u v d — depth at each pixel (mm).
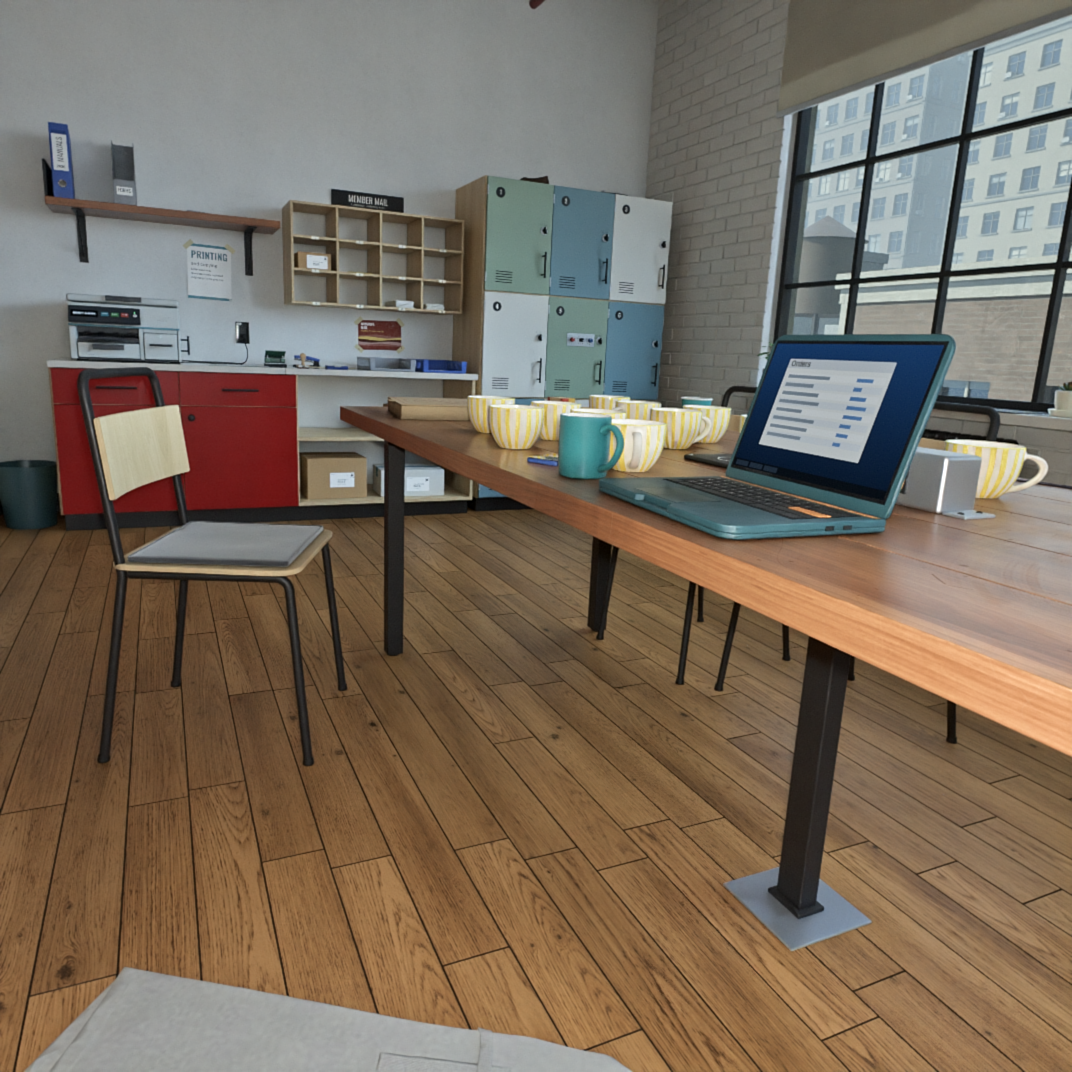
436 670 2371
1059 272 2957
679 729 2066
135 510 3859
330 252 4373
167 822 1569
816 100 3816
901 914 1403
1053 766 1963
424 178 4634
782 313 4280
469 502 4816
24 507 3777
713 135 4579
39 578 3069
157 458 1929
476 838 1564
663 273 4796
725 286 4566
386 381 4767
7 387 4006
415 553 3705
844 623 654
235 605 2864
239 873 1429
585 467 1220
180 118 4065
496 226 4347
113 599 2868
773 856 1552
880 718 2187
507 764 1851
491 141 4749
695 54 4690
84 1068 1030
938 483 1068
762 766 1896
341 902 1374
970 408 1985
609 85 4979
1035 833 1672
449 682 2290
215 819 1586
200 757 1818
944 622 611
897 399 952
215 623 2674
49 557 3359
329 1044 1081
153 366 3744
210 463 3955
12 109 3774
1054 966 1297
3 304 3925
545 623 2828
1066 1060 1119
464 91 4621
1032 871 1545
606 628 2807
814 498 1030
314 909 1347
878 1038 1141
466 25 4547
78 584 3018
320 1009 1136
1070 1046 1143
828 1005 1196
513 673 2376
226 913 1328
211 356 4367
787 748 1991
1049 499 1250
